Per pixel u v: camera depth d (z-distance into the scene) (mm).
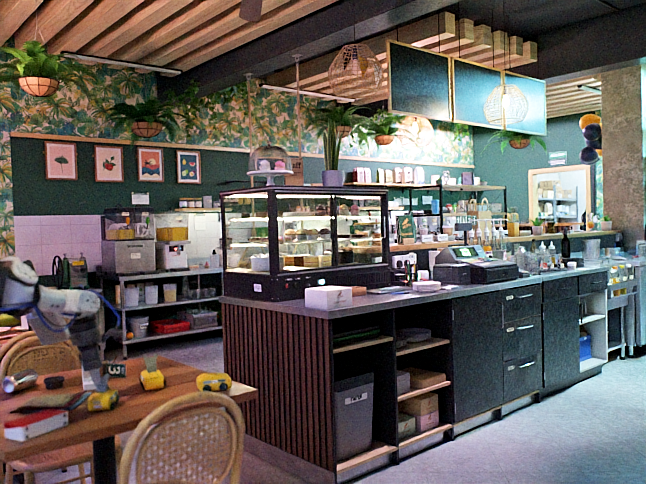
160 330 6373
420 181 9648
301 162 3864
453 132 10605
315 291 2910
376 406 3263
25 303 1564
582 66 5916
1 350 2614
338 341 2944
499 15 5678
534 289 4056
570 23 5971
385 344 3190
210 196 7349
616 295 4997
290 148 8174
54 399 1920
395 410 3154
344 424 3001
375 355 3252
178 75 6461
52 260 6123
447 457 3246
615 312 5424
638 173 6502
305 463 3001
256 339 3288
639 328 5272
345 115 6218
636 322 5290
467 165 10856
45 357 2569
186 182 7108
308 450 2984
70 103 6237
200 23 4712
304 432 2991
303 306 2992
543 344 4144
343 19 4434
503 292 3803
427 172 10127
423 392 3312
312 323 2904
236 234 7600
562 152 9686
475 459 3206
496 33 5713
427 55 4876
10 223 5861
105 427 1688
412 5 4002
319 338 2868
